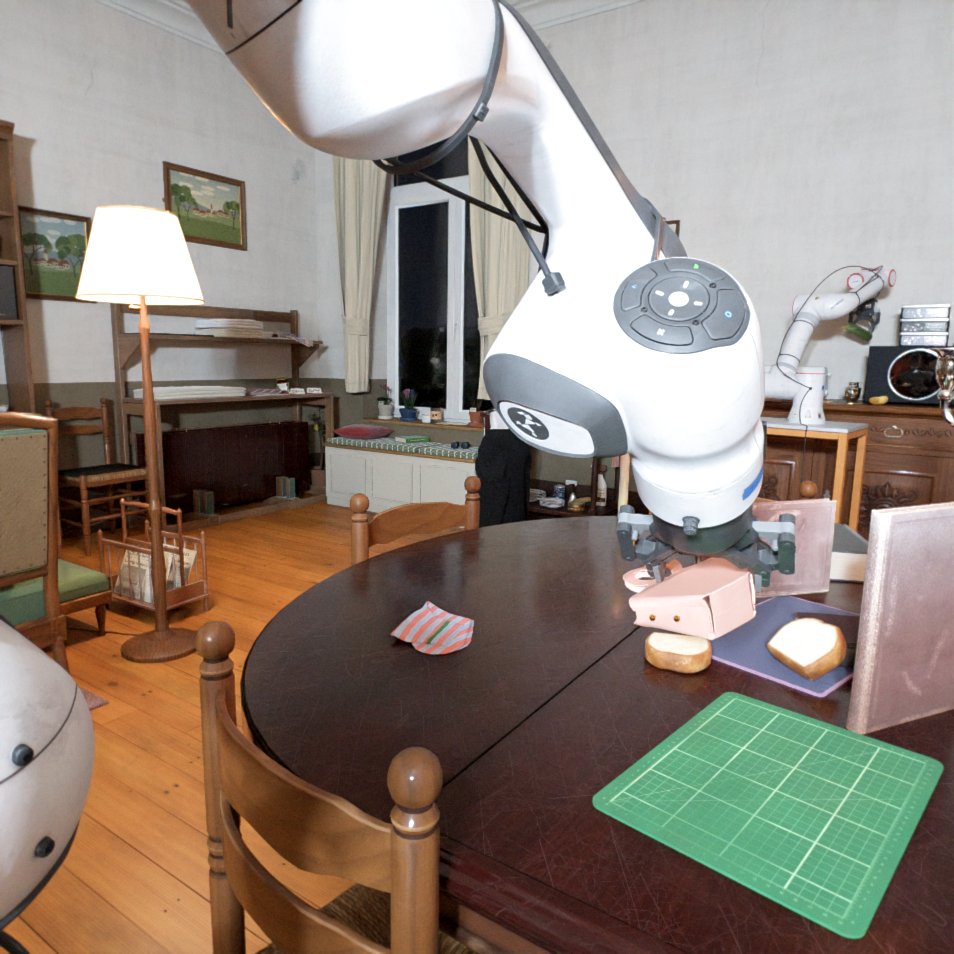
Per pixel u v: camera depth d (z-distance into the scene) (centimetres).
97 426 438.9
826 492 342.7
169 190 470.9
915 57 342.8
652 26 410.3
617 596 118.0
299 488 562.7
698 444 41.3
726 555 56.6
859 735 74.6
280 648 95.0
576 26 435.8
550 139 42.0
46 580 222.6
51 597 224.0
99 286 238.1
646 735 74.4
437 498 490.1
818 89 367.4
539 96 39.3
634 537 59.5
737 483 45.5
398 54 30.7
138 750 206.9
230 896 78.2
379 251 573.5
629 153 427.2
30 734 19.2
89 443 446.5
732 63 388.9
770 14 375.4
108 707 231.6
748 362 38.0
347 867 54.5
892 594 73.6
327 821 54.7
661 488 46.7
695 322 36.8
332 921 56.7
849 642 92.1
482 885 53.9
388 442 521.2
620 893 52.3
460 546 147.6
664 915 50.3
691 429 40.2
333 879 157.2
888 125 352.4
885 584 72.9
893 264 358.6
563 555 142.1
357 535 145.0
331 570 382.8
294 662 90.8
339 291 574.9
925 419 316.4
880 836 58.7
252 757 59.5
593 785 65.6
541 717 77.8
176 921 144.9
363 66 30.5
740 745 72.3
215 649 73.1
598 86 432.7
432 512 165.2
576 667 90.6
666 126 413.0
